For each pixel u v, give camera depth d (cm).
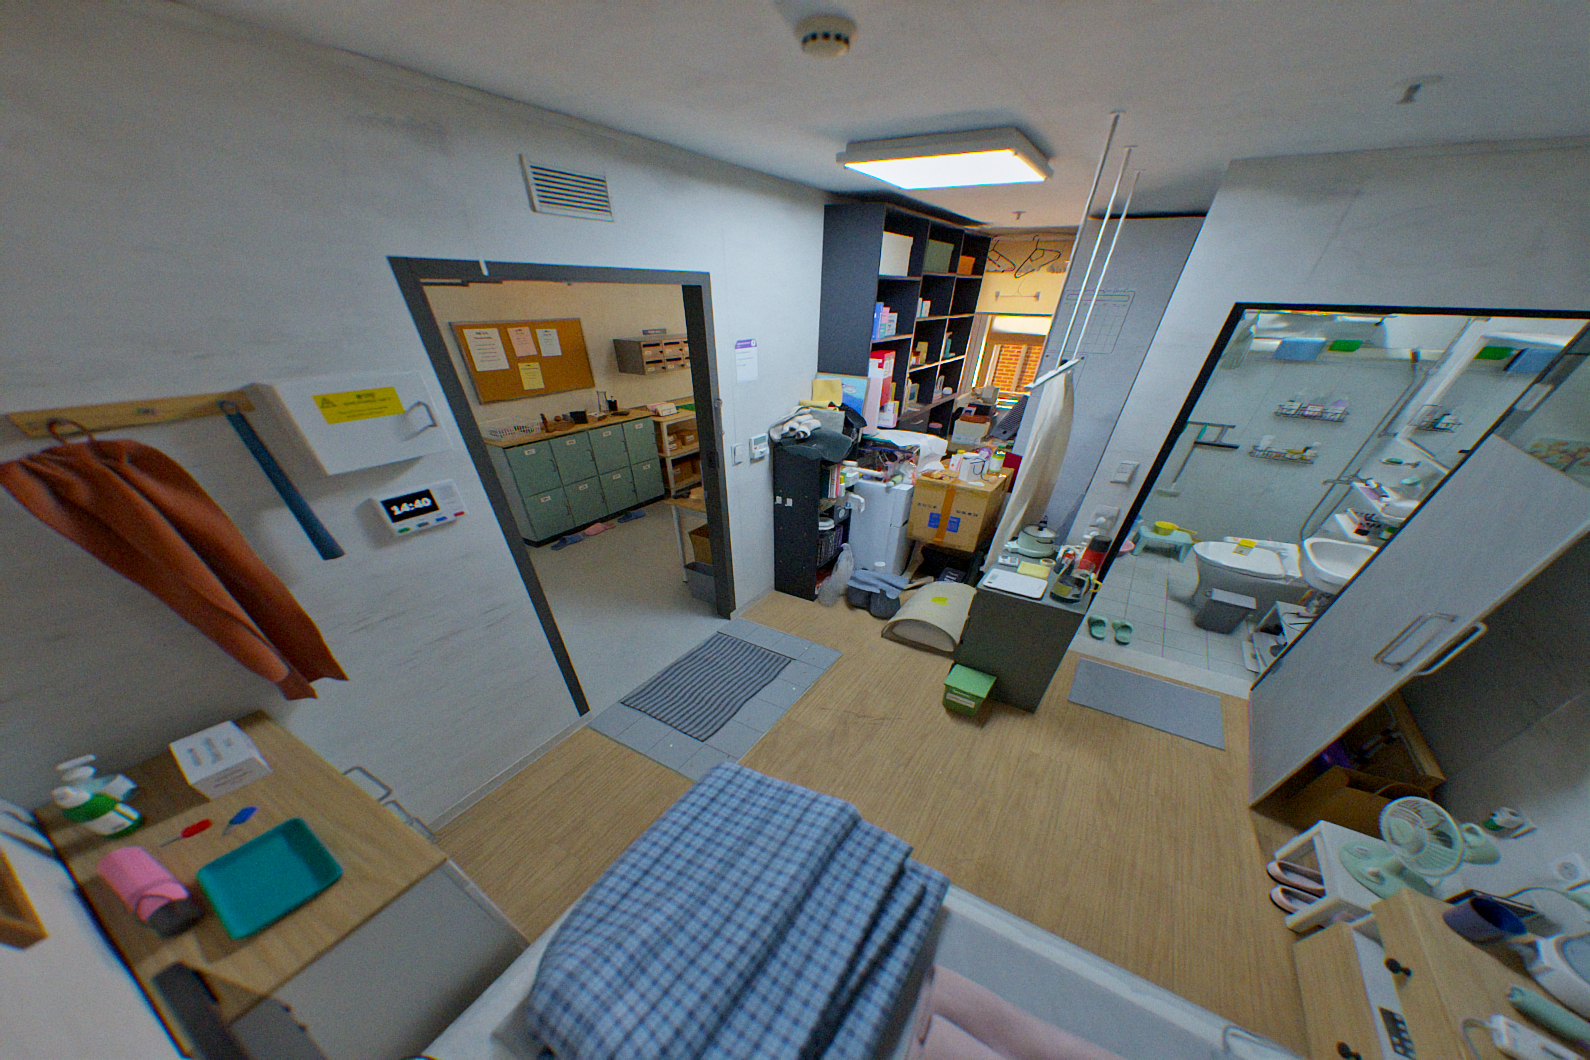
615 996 92.6
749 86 109.9
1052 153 157.3
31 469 82.3
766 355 235.5
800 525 288.5
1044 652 216.1
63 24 74.5
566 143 134.6
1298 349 307.7
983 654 232.6
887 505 302.7
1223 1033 103.0
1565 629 157.6
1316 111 117.3
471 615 162.4
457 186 119.1
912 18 81.0
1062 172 181.7
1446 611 143.3
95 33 76.7
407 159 110.3
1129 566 368.8
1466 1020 101.0
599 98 119.0
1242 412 346.8
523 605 177.1
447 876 96.0
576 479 377.9
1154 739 225.5
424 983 101.3
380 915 86.9
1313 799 187.1
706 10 79.9
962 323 372.8
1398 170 146.3
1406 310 159.8
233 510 108.4
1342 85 102.7
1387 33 82.4
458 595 156.4
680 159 162.8
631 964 98.1
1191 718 236.5
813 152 162.3
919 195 231.7
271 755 112.8
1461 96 106.9
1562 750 143.5
